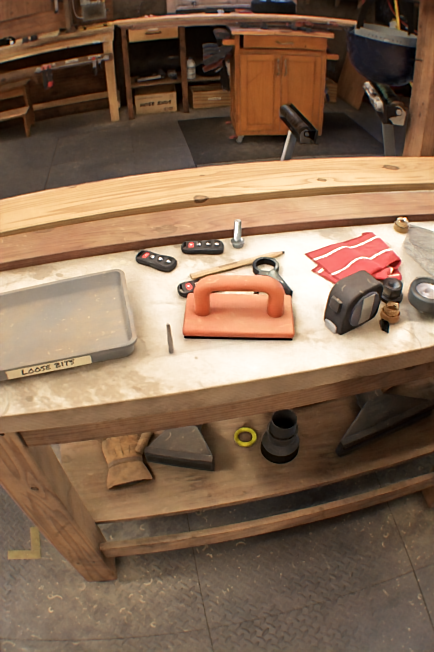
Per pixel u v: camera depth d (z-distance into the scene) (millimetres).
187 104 3801
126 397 582
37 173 3089
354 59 1159
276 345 639
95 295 723
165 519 1325
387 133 1306
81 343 649
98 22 3488
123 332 662
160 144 3321
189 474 1164
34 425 582
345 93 4132
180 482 1147
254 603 1123
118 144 3370
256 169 990
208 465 1141
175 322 677
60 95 3901
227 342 646
